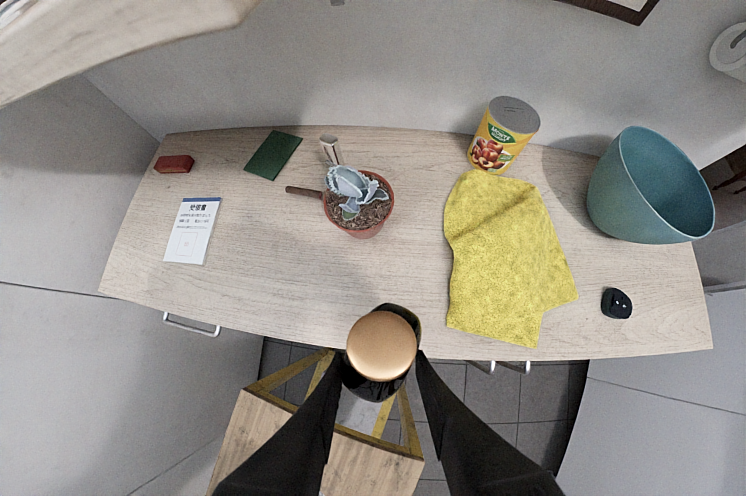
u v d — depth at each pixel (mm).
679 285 278
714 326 431
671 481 353
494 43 231
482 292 274
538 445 885
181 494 478
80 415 279
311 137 394
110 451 319
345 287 306
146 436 414
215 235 339
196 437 583
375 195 261
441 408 89
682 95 209
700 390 402
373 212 269
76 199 296
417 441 403
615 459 543
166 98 337
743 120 196
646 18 152
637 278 288
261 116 388
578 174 354
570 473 671
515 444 898
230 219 347
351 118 385
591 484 566
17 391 189
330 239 329
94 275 337
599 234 315
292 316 295
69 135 266
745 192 1301
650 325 263
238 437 350
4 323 187
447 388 102
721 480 252
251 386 407
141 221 356
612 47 193
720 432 308
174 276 318
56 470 212
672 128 262
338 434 354
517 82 274
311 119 393
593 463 609
